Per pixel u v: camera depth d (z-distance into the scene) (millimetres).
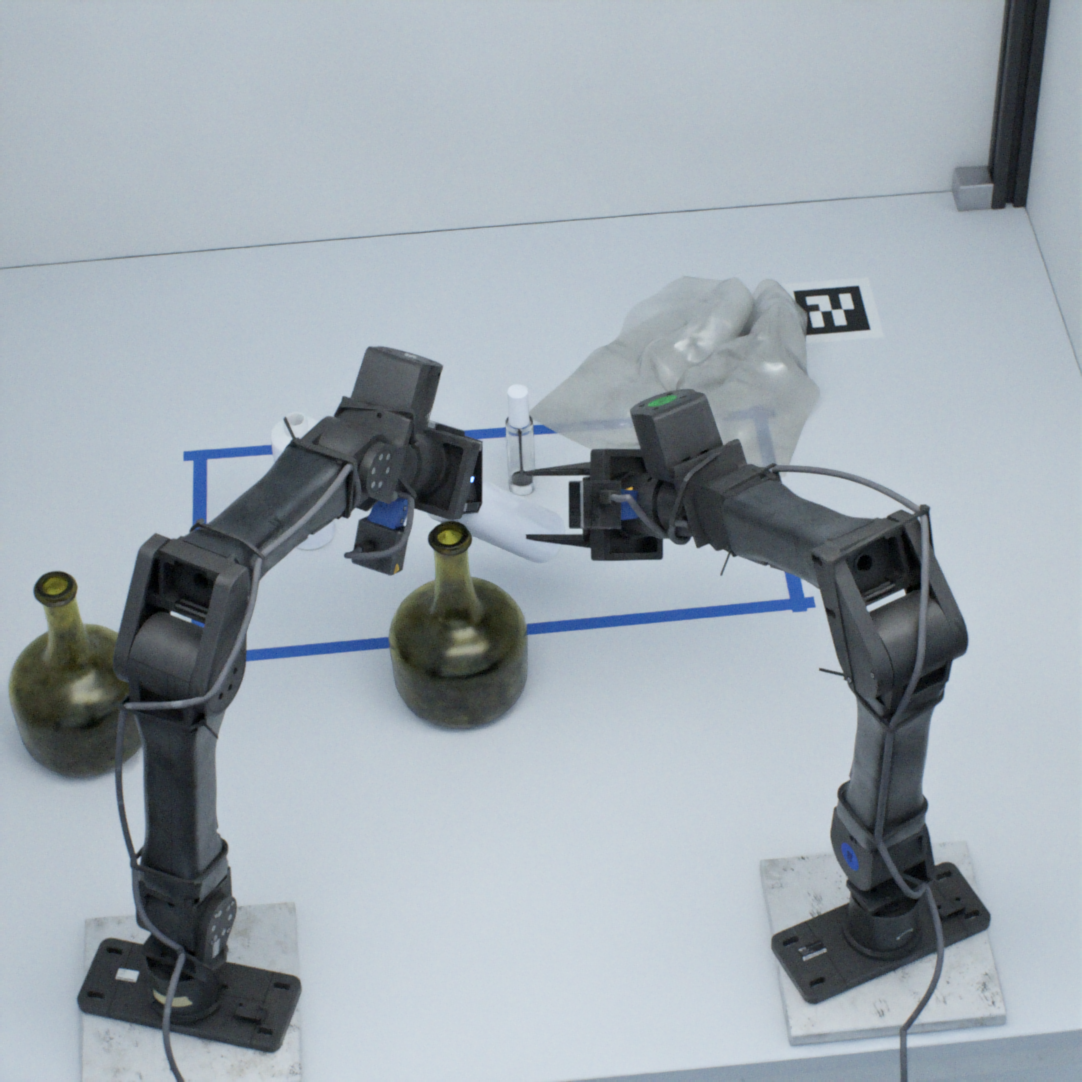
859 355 2905
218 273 3030
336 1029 2335
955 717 2555
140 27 2830
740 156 3029
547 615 2661
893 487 2767
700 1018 2332
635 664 2614
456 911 2419
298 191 3009
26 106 2890
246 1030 2305
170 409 2879
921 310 2952
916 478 2775
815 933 2357
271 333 2958
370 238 3063
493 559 2715
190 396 2892
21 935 2413
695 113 2980
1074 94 2797
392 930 2406
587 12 2869
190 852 2196
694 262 3018
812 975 2327
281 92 2909
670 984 2358
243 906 2408
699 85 2952
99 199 2991
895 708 2105
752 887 2427
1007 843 2451
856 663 2087
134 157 2953
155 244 3045
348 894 2435
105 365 2930
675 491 2355
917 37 2930
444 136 2972
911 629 2073
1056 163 2904
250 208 3020
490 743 2551
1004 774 2506
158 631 2098
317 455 2218
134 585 2092
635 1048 2313
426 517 2758
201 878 2209
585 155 3009
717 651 2622
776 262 3014
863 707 2143
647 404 2355
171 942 2241
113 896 2440
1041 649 2610
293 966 2362
